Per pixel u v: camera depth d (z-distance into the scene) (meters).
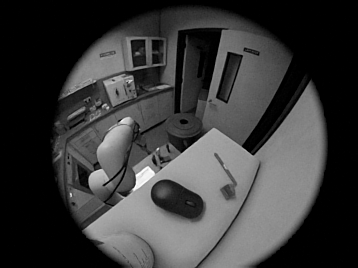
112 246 0.054
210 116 1.567
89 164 1.223
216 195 0.197
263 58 0.575
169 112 2.394
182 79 1.832
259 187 0.181
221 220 0.160
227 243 0.113
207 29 0.780
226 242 0.118
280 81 0.586
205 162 0.251
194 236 0.136
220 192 0.202
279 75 0.561
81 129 0.918
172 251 0.112
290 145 0.146
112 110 1.229
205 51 1.641
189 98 2.403
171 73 1.760
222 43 0.744
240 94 1.009
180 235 0.136
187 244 0.124
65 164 0.581
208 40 2.100
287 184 0.098
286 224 0.054
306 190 0.056
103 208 0.462
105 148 0.169
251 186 0.226
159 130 2.300
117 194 0.297
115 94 1.138
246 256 0.061
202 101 1.954
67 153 0.695
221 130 1.550
